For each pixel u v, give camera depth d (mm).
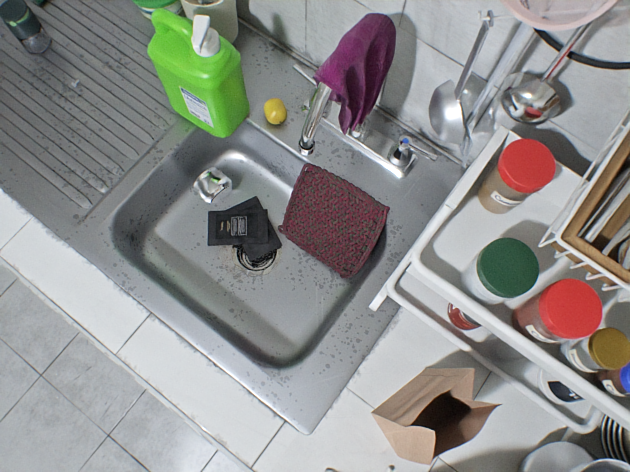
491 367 849
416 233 980
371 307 918
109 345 896
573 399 807
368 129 999
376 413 826
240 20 1131
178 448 1683
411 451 735
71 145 1017
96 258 941
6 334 1780
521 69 752
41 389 1726
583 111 740
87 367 1755
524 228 766
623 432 779
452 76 860
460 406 817
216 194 1077
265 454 848
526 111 669
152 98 1058
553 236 764
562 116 774
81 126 1032
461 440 661
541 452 796
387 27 710
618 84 665
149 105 1053
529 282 636
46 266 937
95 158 1006
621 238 590
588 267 609
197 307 1036
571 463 740
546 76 635
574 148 812
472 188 783
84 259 944
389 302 935
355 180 1011
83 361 1761
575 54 636
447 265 743
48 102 1047
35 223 963
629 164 607
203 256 1098
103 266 937
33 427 1686
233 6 1012
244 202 1132
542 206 779
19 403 1708
